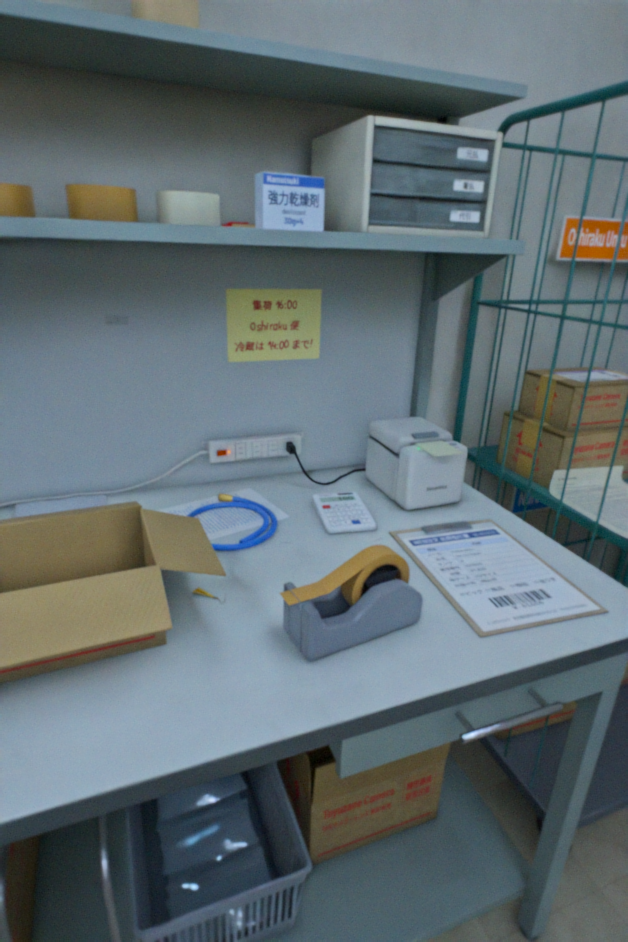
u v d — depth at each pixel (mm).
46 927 1061
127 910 1093
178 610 823
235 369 1189
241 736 617
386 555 761
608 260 1405
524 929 1177
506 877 1175
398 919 1094
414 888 1148
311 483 1277
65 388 1078
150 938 904
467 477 1575
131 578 684
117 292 1050
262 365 1208
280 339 1201
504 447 1270
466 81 932
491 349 1444
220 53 807
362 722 652
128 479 1190
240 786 1345
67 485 1147
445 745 1188
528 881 1147
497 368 1407
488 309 1396
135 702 657
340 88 964
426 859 1204
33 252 978
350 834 1191
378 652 753
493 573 940
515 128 1247
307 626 705
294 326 1202
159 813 1275
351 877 1164
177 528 840
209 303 1119
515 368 1496
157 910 1091
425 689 692
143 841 1202
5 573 815
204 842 1217
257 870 1167
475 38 1144
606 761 1394
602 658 794
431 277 1250
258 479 1288
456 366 1423
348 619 743
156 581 687
